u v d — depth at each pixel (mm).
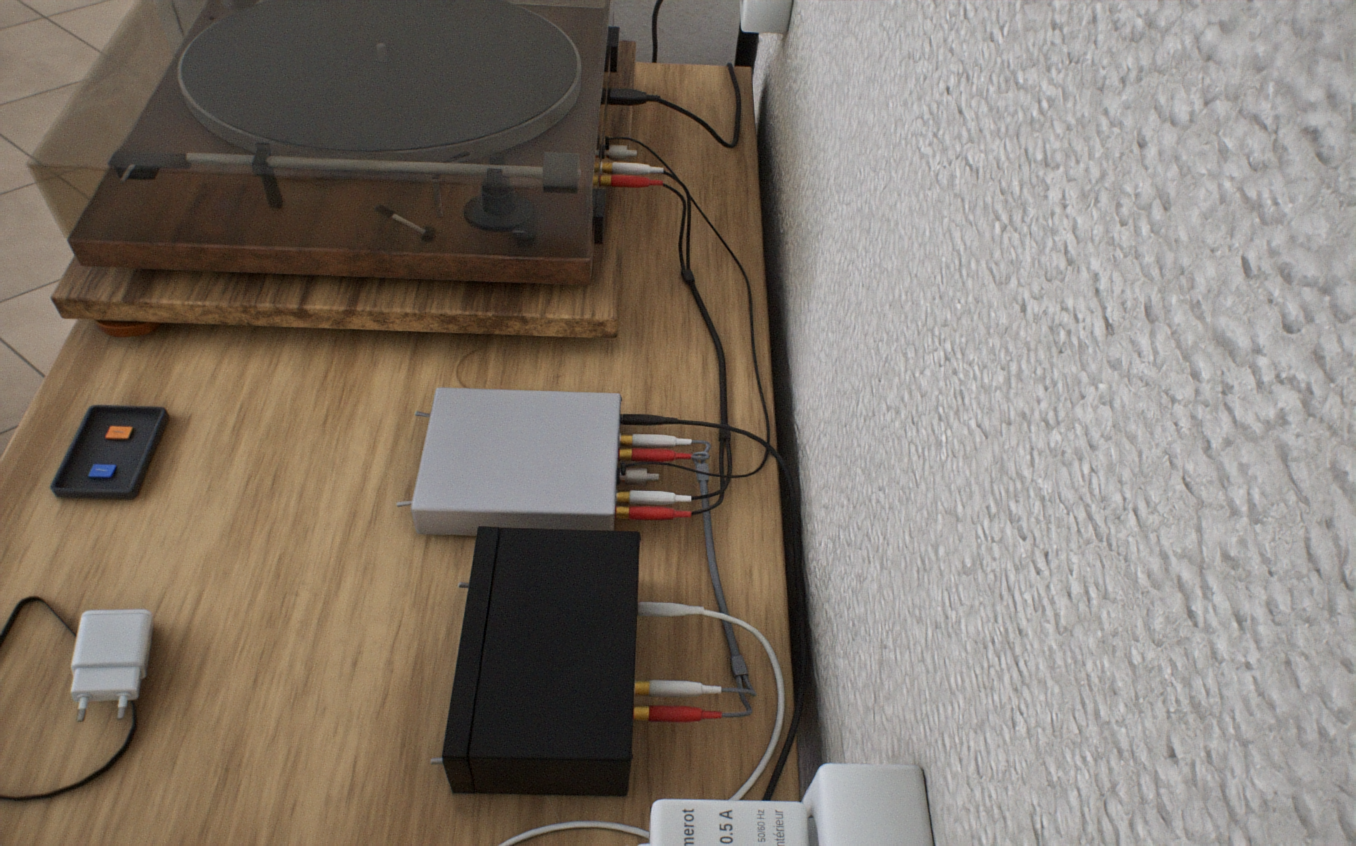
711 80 1222
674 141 1142
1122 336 313
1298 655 225
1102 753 311
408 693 717
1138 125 311
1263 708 236
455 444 805
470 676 651
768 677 738
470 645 665
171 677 716
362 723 702
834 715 679
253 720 699
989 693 406
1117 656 305
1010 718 384
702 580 786
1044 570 361
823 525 750
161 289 884
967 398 451
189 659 725
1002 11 435
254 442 849
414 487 828
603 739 629
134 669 693
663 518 792
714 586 779
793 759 700
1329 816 213
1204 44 277
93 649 694
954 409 468
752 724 715
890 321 591
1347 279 216
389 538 796
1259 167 249
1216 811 252
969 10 479
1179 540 275
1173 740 273
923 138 544
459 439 809
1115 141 325
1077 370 343
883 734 557
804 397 859
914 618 512
